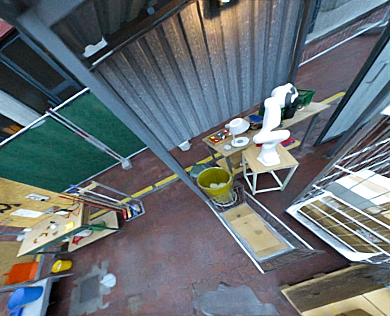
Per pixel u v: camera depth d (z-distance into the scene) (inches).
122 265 85.00
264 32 46.92
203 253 71.30
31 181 133.49
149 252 83.12
